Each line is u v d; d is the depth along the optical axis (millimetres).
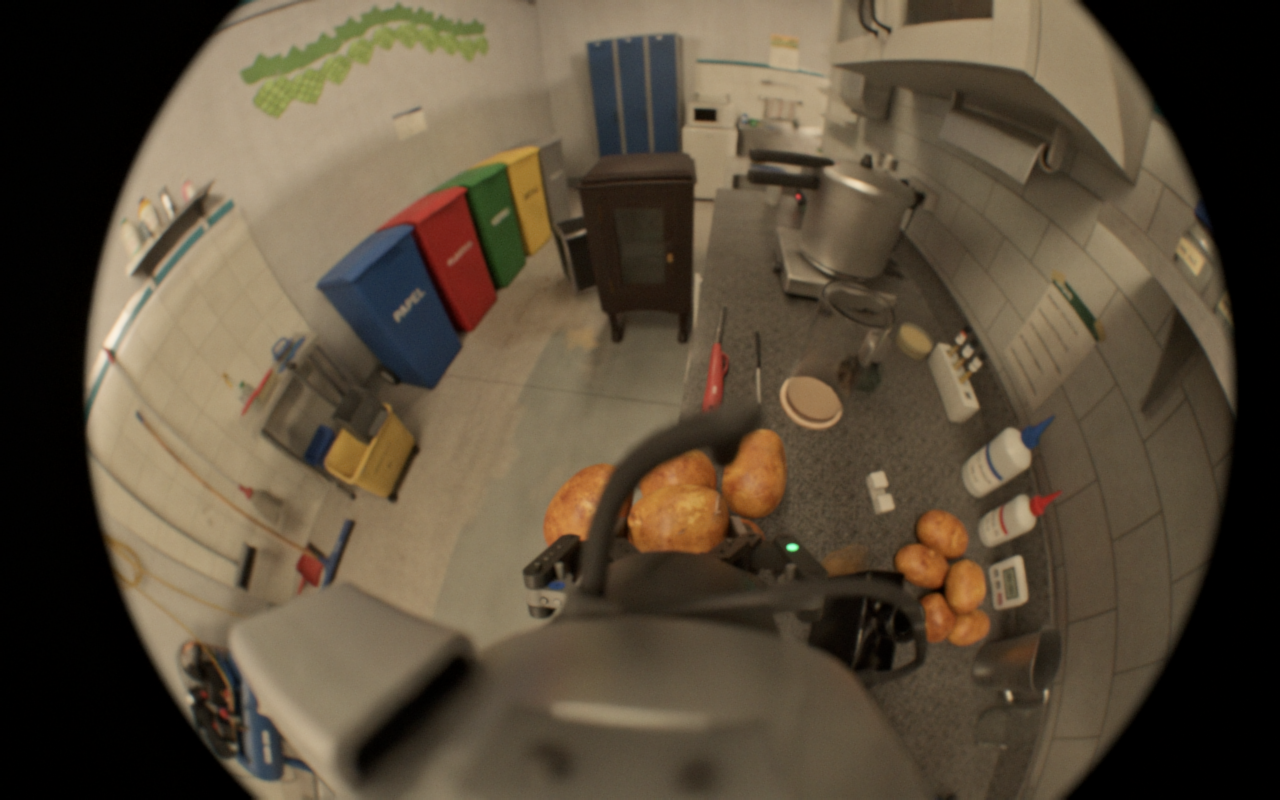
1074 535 180
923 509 379
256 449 803
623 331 1952
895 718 201
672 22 1950
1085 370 206
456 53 1330
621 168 1153
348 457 1193
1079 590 129
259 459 818
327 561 968
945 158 506
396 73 981
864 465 435
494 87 1941
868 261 573
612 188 1149
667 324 1975
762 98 2548
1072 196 163
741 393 528
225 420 604
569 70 2506
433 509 1285
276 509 818
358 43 553
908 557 309
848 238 551
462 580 1092
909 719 193
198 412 427
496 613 1020
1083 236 167
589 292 2224
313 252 1038
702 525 197
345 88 708
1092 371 191
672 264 1438
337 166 970
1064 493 225
